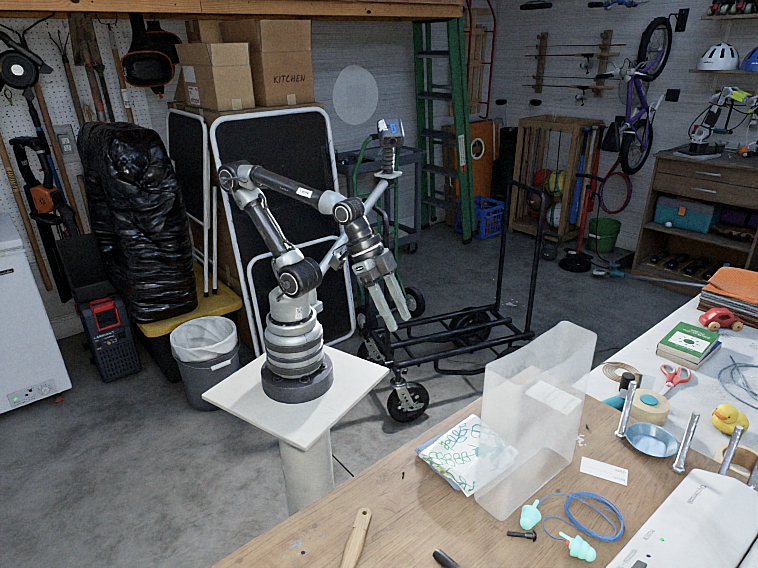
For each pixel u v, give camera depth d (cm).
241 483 202.1
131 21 266.5
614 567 65.7
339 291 284.5
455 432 95.3
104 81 272.6
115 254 249.3
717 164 301.9
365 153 390.8
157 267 236.6
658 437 95.1
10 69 235.9
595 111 404.8
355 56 372.6
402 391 221.4
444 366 272.0
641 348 151.7
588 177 382.1
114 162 209.7
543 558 73.9
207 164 248.1
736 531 68.4
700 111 347.8
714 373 139.7
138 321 244.4
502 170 455.5
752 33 313.8
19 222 272.7
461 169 404.1
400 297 99.2
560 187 406.0
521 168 453.1
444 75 433.7
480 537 77.3
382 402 245.8
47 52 256.4
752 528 68.9
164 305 246.6
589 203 418.0
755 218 330.0
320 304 127.0
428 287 360.0
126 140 211.9
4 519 188.8
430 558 74.3
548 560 73.6
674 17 343.7
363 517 79.6
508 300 339.5
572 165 393.7
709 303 169.1
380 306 95.1
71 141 274.0
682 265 359.9
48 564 171.9
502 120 444.6
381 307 95.1
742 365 141.8
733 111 333.1
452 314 265.1
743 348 150.6
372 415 237.4
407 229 420.7
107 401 250.9
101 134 215.3
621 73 322.5
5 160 255.6
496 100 442.2
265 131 241.7
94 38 256.1
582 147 386.4
